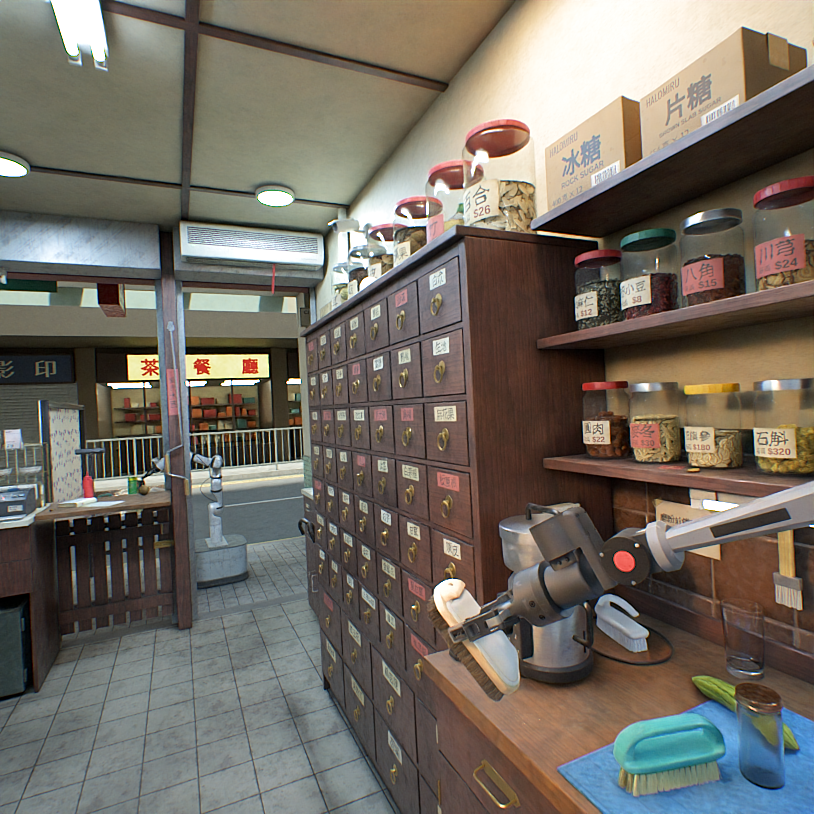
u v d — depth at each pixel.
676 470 0.909
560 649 0.916
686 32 1.057
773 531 0.505
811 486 0.486
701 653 1.009
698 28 1.033
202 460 4.174
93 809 1.815
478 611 0.747
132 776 1.973
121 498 3.146
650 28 1.134
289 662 2.808
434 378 1.255
